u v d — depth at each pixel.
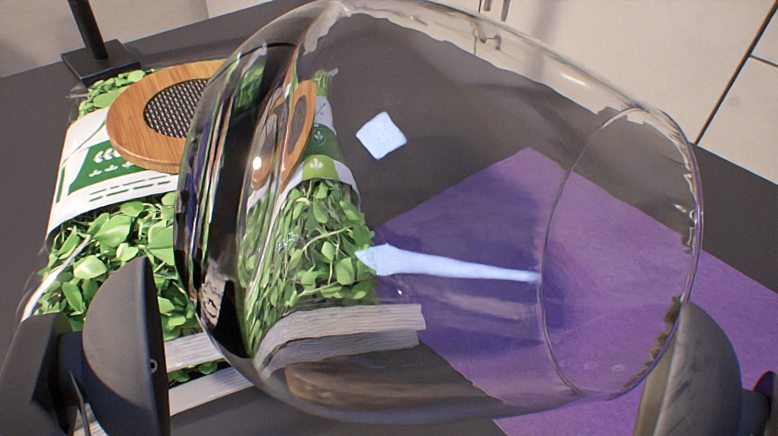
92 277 0.244
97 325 0.096
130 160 0.278
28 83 0.542
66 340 0.102
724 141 0.683
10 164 0.454
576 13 0.767
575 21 0.773
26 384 0.086
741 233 0.413
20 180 0.440
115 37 1.634
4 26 1.444
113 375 0.092
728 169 0.468
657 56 0.703
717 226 0.418
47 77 0.551
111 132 0.285
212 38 0.619
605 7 0.730
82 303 0.246
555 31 0.806
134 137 0.282
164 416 0.120
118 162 0.284
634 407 0.309
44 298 0.252
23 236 0.396
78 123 0.322
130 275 0.100
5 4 1.418
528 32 0.845
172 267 0.261
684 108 0.704
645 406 0.120
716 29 0.636
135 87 0.316
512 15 0.855
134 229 0.265
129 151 0.274
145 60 0.580
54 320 0.101
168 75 0.325
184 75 0.326
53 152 0.466
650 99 0.735
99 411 0.095
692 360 0.088
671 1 0.662
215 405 0.307
